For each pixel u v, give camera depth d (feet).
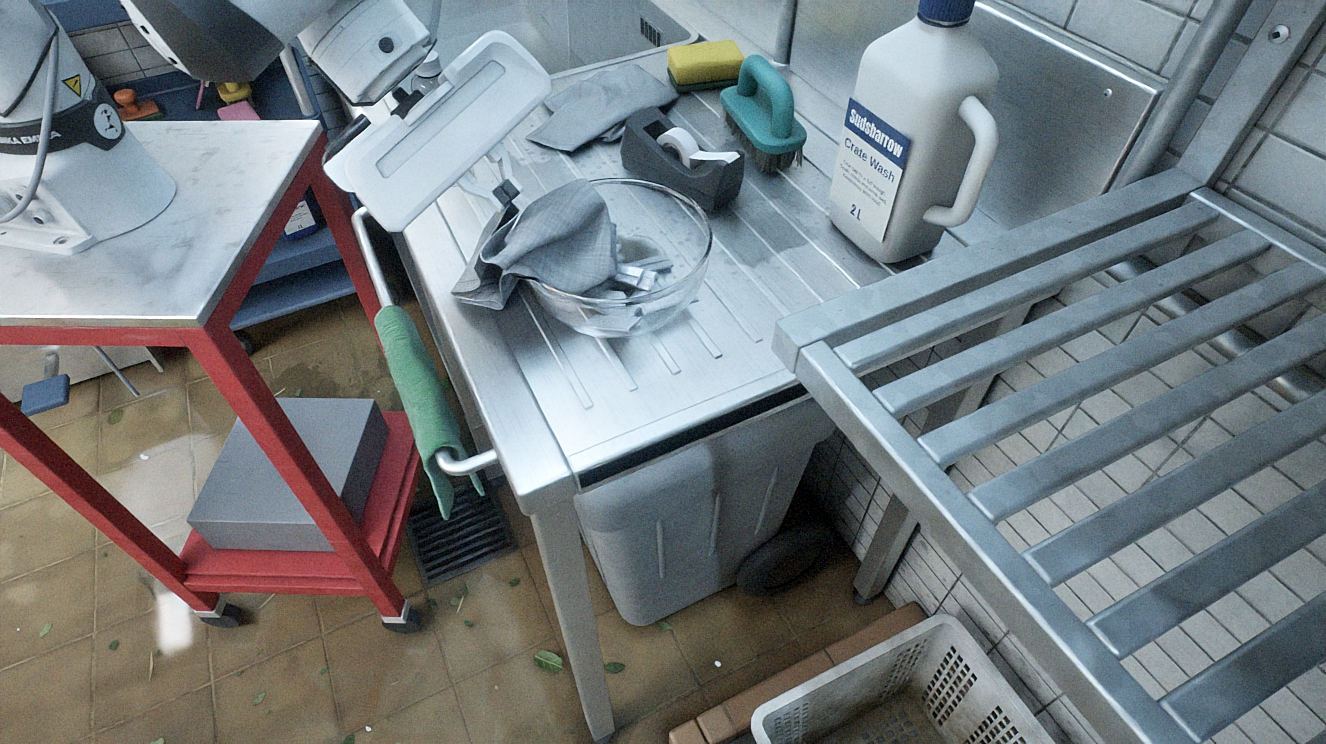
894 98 2.169
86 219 2.645
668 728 4.123
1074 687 1.186
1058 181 2.377
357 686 4.329
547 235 2.231
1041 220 1.906
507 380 2.237
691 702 4.212
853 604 4.570
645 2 4.151
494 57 2.079
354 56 1.888
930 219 2.378
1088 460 1.414
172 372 6.073
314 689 4.325
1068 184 2.348
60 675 4.426
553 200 2.333
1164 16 1.988
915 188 2.292
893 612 4.219
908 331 1.658
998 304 1.710
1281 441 1.429
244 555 4.134
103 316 2.439
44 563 4.932
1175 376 2.321
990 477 3.301
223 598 4.439
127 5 1.497
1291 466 2.094
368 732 4.157
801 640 4.430
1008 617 1.281
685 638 4.460
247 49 1.572
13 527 5.127
